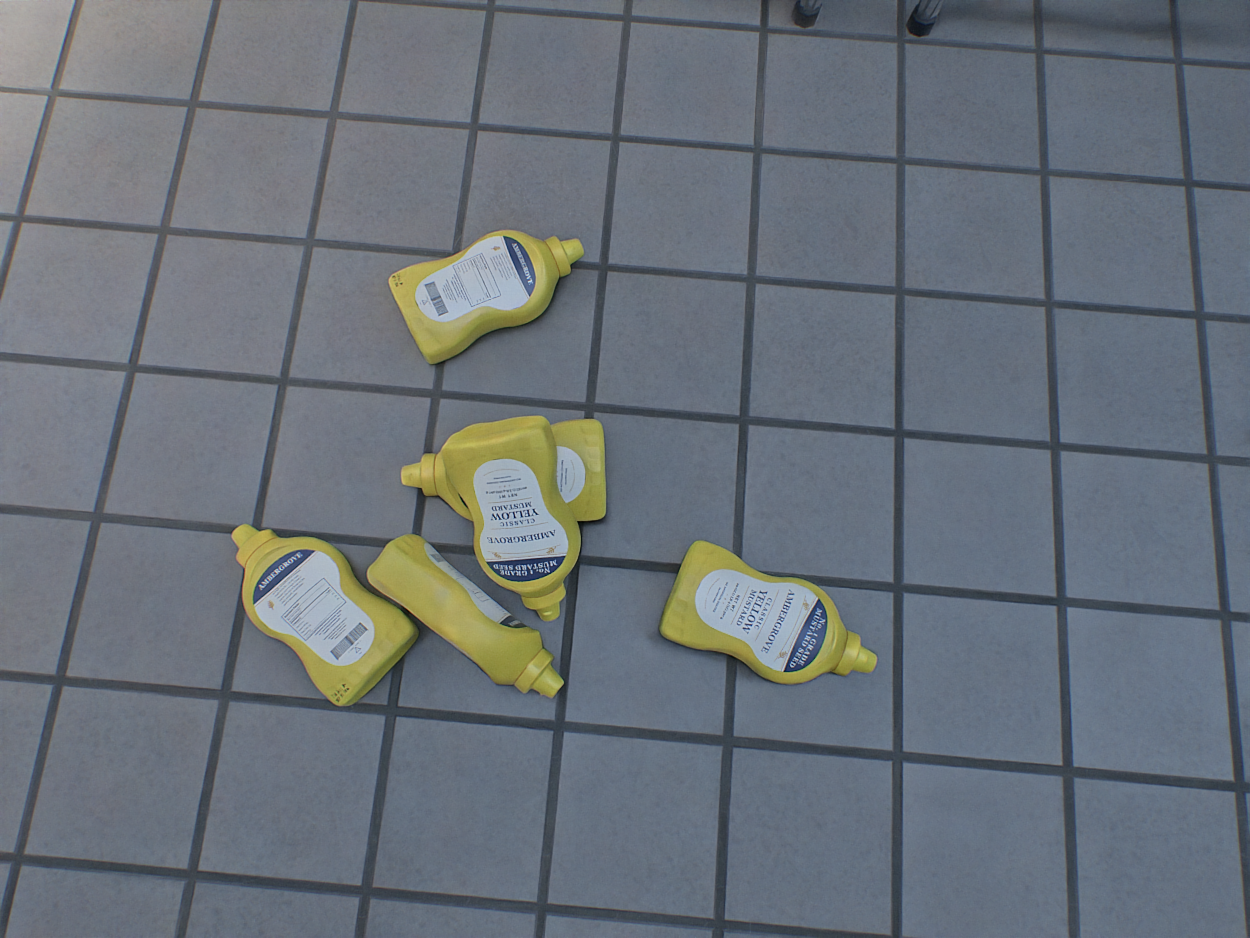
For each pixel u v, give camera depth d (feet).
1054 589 2.605
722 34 3.077
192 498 2.658
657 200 2.916
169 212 2.900
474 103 3.007
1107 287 2.847
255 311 2.810
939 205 2.917
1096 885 2.405
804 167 2.949
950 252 2.875
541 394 2.747
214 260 2.853
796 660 2.387
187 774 2.463
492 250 2.679
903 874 2.409
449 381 2.756
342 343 2.785
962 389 2.758
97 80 3.016
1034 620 2.582
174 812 2.438
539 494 2.324
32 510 2.651
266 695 2.521
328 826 2.431
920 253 2.873
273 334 2.791
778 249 2.874
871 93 3.023
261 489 2.671
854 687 2.532
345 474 2.679
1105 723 2.511
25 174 2.926
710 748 2.489
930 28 3.046
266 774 2.464
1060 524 2.659
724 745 2.495
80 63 3.033
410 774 2.467
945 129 2.988
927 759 2.489
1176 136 2.986
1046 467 2.697
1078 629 2.576
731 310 2.820
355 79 3.024
